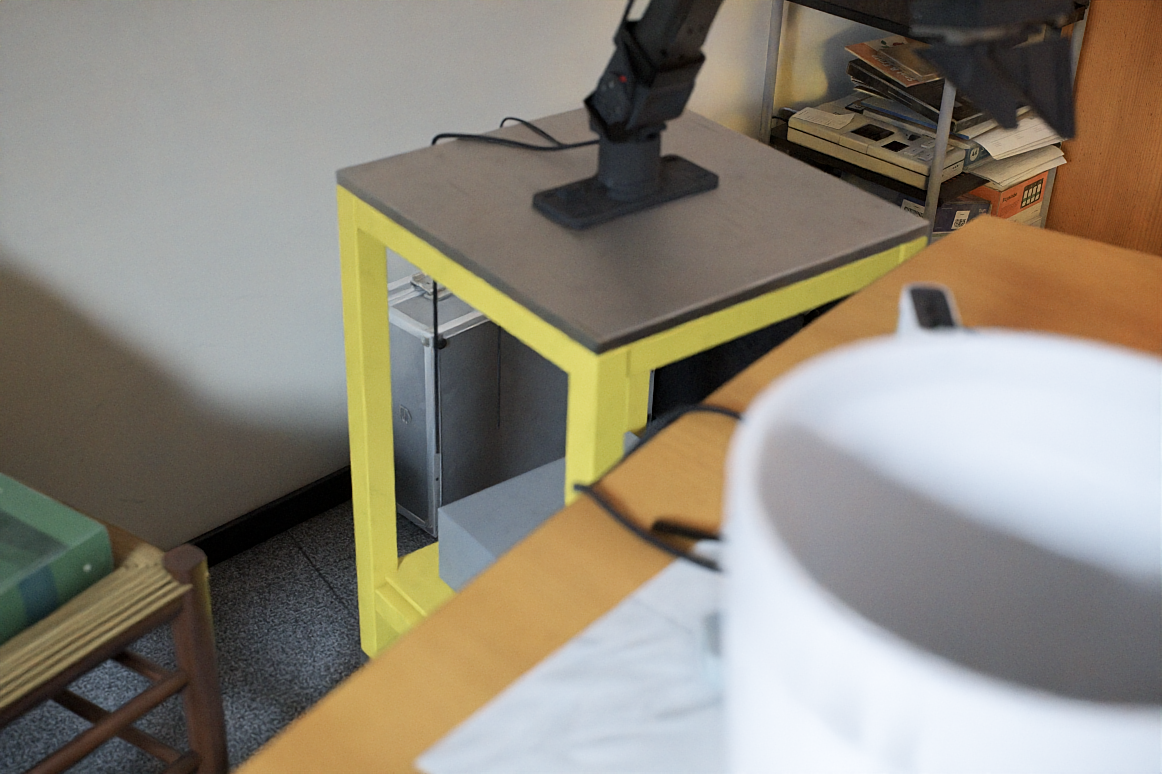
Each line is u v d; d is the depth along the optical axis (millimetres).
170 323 1940
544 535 1009
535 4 2178
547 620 935
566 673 894
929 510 721
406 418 2151
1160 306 1315
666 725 859
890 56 2569
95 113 1746
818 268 1407
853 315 1283
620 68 1417
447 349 2072
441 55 2089
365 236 1562
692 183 1520
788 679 539
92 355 1874
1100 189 2717
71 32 1684
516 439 2258
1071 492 707
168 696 1463
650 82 1383
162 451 2013
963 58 1112
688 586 966
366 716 859
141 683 1940
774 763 571
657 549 1000
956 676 485
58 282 1799
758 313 1383
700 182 1523
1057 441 697
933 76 2543
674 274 1372
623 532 1014
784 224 1469
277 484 2189
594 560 987
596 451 1323
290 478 2202
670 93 1424
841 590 725
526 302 1333
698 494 1054
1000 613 743
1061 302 1316
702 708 872
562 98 2296
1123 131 2645
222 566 2148
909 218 1490
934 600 744
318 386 2170
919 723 496
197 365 1998
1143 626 707
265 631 2034
